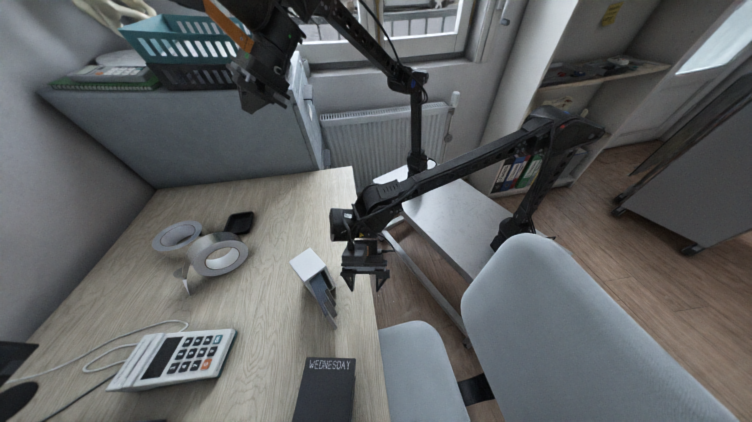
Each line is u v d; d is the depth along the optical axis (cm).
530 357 42.3
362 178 168.9
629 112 153.2
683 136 151.6
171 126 76.9
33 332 60.1
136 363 47.1
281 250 70.6
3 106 63.2
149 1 99.2
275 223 78.2
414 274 132.8
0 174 60.0
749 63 196.2
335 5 44.2
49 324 58.8
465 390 74.9
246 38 37.3
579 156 177.1
